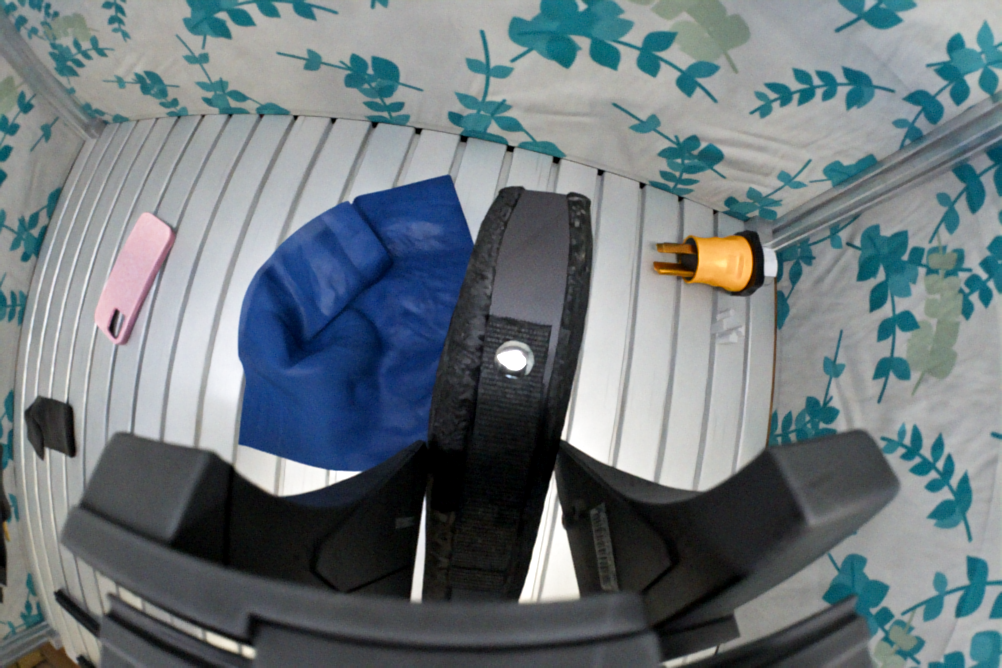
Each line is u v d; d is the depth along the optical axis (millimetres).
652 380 390
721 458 395
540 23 232
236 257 329
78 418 238
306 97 324
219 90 289
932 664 103
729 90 256
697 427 394
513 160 396
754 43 201
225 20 193
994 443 135
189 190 314
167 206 304
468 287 130
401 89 319
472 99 330
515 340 125
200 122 330
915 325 238
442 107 345
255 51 244
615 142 364
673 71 255
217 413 295
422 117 362
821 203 347
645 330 397
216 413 295
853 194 296
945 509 165
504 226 133
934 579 148
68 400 239
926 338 224
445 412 127
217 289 311
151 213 298
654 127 329
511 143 395
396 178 369
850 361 314
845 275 333
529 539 131
